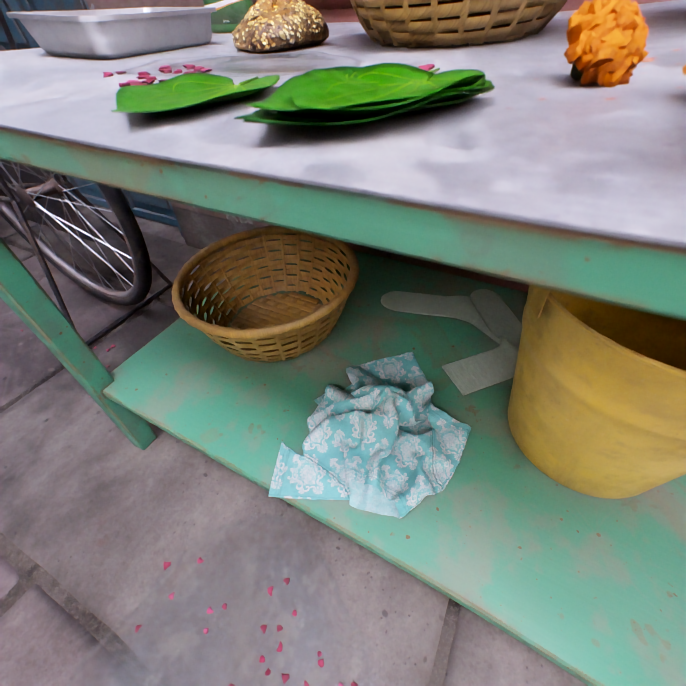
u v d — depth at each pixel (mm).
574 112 183
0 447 845
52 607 621
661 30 340
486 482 520
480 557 454
